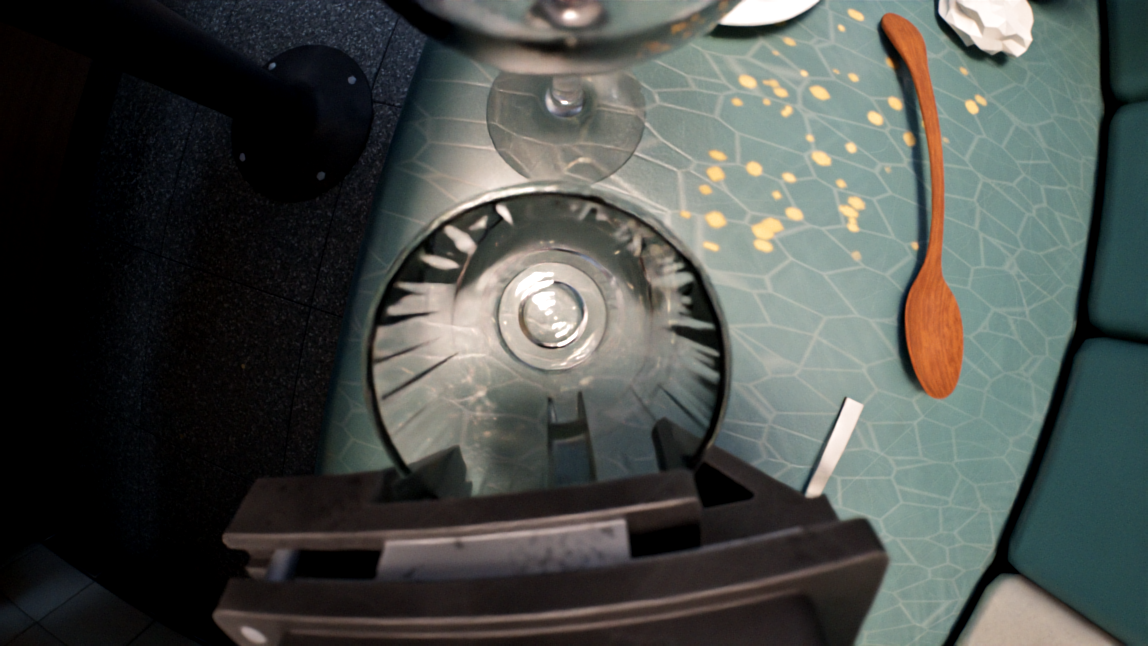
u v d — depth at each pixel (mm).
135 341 687
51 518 682
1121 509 165
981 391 235
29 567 553
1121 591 148
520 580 67
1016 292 230
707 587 61
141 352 689
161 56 339
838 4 215
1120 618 142
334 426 237
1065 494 204
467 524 77
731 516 99
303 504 86
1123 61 192
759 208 225
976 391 235
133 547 724
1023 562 217
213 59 406
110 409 697
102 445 704
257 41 644
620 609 61
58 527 674
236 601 66
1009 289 230
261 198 669
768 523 96
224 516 716
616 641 60
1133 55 184
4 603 455
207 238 673
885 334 231
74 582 593
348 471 236
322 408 700
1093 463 191
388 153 233
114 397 695
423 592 66
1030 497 230
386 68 654
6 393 523
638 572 65
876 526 242
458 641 62
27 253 529
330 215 674
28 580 528
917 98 220
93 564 651
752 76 219
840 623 67
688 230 226
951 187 225
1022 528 226
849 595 63
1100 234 217
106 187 660
